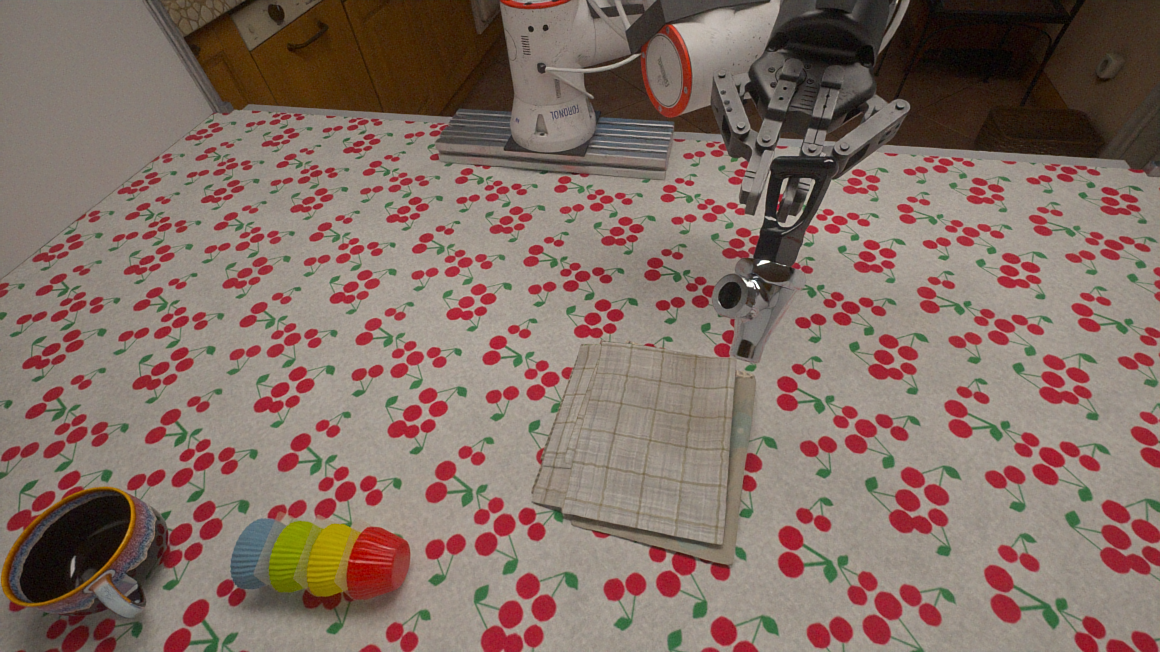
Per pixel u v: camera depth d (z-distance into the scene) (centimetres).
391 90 196.7
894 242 75.1
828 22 33.6
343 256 79.8
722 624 45.9
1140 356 60.8
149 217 89.1
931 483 52.7
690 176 87.8
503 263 76.9
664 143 87.3
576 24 75.2
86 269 81.3
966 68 255.3
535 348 66.5
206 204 90.5
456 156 92.9
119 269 80.9
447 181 90.9
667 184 86.8
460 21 239.2
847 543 49.6
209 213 88.8
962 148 213.7
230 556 52.0
